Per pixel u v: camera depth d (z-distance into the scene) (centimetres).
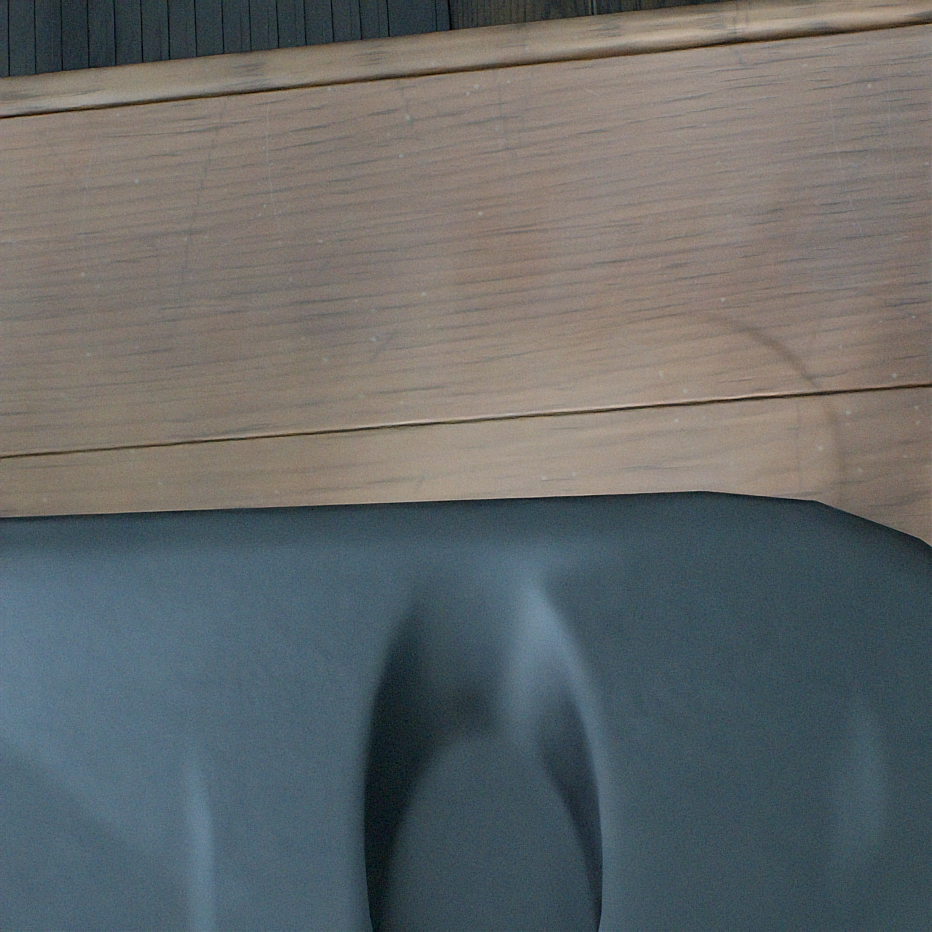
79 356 34.5
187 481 33.7
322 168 34.6
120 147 35.3
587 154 33.9
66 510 33.9
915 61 33.4
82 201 35.1
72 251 35.0
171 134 35.2
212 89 35.3
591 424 32.9
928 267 32.6
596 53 34.4
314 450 33.5
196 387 34.0
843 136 33.3
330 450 33.4
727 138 33.6
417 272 33.9
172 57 139.8
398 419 33.4
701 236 33.3
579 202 33.8
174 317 34.4
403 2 138.1
